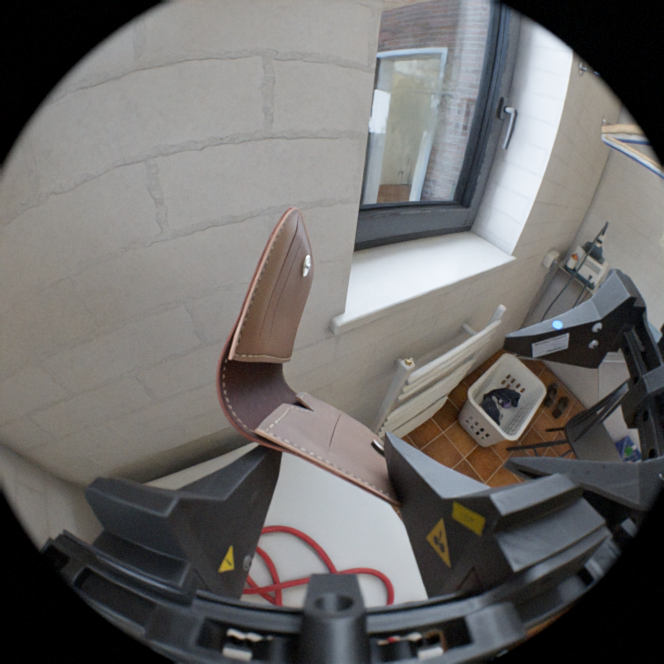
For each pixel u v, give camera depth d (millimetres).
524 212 611
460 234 775
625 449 995
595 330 92
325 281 376
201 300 286
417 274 560
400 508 87
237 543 61
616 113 534
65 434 264
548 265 1004
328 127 223
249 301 96
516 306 1236
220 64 133
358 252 609
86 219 156
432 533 61
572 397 1522
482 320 974
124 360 270
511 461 77
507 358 1462
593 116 444
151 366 301
